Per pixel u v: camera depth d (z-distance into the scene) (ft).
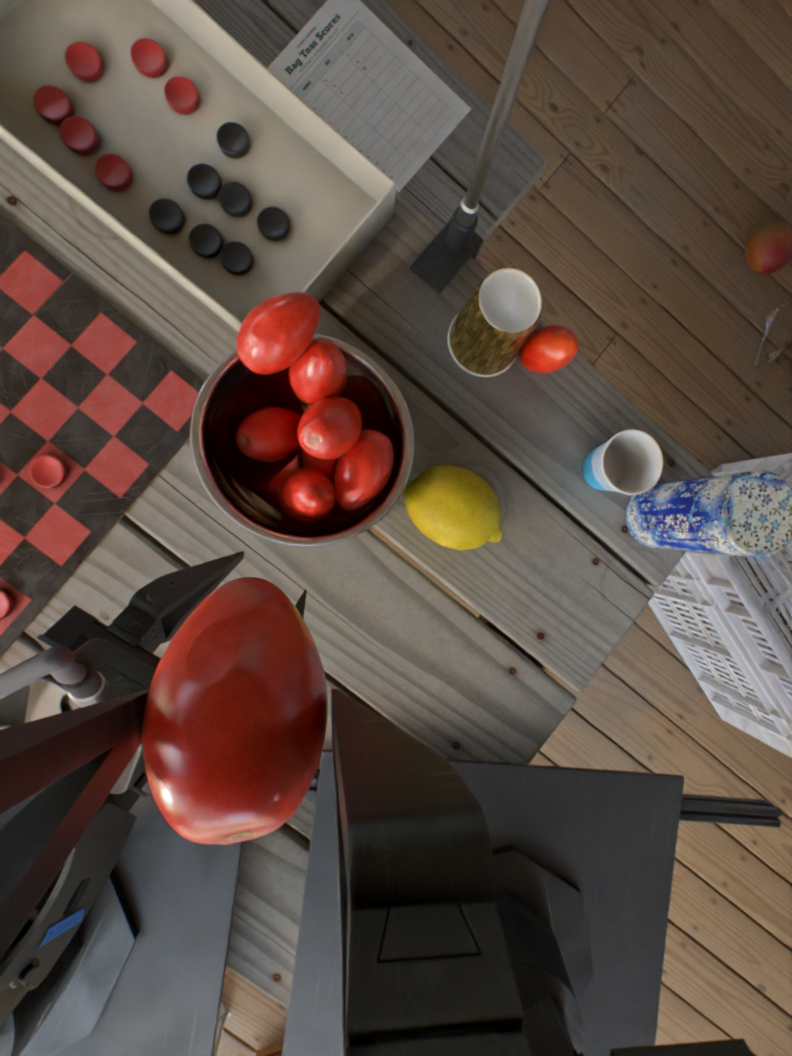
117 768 0.385
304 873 1.608
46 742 0.307
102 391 1.525
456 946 0.191
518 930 1.432
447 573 1.667
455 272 1.640
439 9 4.153
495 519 1.490
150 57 1.521
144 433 1.540
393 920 0.199
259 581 0.495
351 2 2.633
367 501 1.410
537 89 4.256
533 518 1.703
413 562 4.126
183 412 1.554
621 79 4.347
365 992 0.175
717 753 4.459
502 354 1.513
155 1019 1.470
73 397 1.515
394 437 1.486
